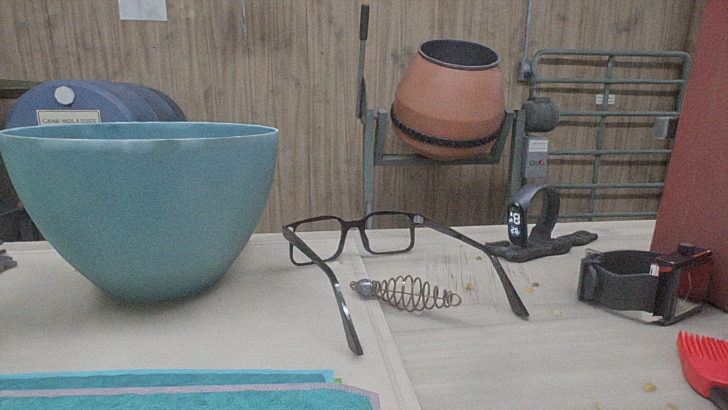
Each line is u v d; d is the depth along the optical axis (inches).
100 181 9.47
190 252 11.11
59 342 10.24
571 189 103.65
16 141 9.54
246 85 88.01
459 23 91.18
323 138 92.61
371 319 11.41
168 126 15.90
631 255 13.65
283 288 13.25
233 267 14.88
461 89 62.87
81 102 58.39
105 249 10.33
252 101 88.87
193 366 9.35
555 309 12.16
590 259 12.53
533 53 94.87
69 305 12.07
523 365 9.57
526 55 93.55
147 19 82.70
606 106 96.80
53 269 14.60
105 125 14.77
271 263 15.26
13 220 74.17
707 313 11.99
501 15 92.04
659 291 11.31
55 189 9.62
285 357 9.70
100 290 13.02
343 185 95.56
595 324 11.35
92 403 7.69
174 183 9.97
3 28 79.82
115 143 9.27
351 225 15.55
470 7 90.76
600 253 13.00
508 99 96.42
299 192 94.52
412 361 9.69
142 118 62.79
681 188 13.34
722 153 12.10
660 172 106.01
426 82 64.43
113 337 10.47
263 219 94.75
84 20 81.36
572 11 93.98
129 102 61.99
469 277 14.32
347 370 9.25
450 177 98.65
